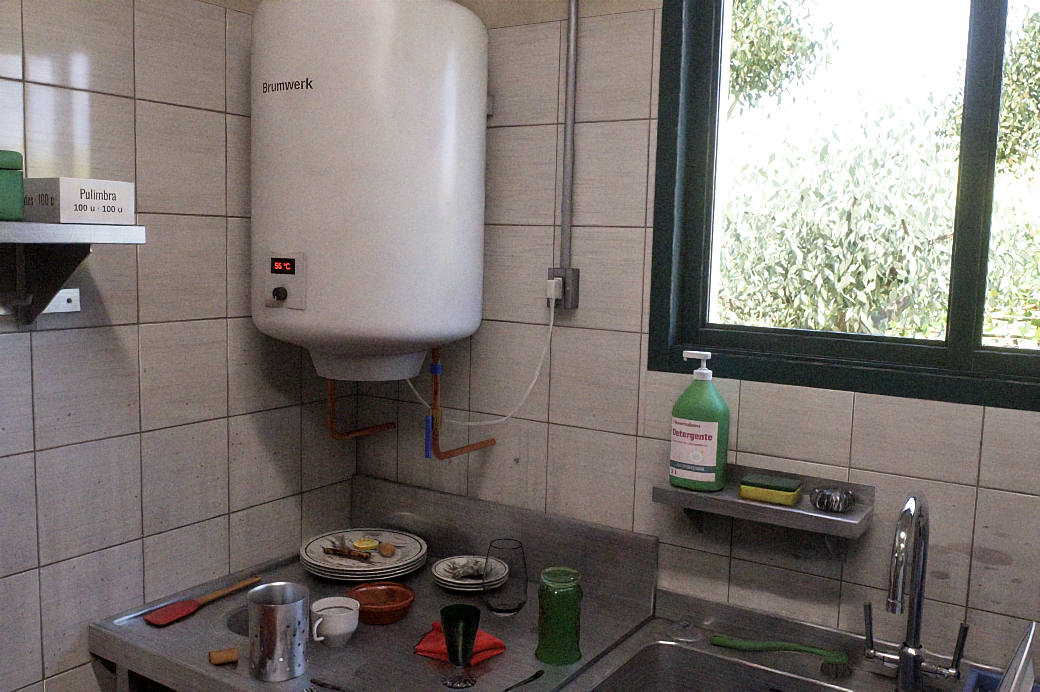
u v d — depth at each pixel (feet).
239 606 5.814
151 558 5.787
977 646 4.948
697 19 5.681
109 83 5.281
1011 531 4.815
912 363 5.165
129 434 5.592
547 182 6.170
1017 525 4.797
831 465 5.305
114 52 5.290
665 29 5.633
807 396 5.342
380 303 5.320
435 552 6.830
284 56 5.252
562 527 6.212
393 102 5.211
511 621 5.719
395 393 7.040
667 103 5.665
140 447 5.664
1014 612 4.836
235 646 5.256
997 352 4.813
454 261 5.558
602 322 6.030
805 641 5.387
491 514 6.524
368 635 5.457
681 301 5.894
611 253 5.955
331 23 5.130
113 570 5.567
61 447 5.225
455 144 5.472
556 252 6.175
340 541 6.784
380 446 7.166
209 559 6.171
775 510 5.087
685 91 5.677
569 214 6.036
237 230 6.141
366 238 5.264
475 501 6.595
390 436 7.102
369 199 5.241
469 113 5.560
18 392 4.987
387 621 5.605
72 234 4.409
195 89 5.771
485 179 6.438
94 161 5.245
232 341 6.183
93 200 4.464
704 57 5.677
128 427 5.575
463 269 5.636
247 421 6.350
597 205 5.981
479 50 5.619
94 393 5.367
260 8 5.403
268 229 5.450
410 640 5.406
